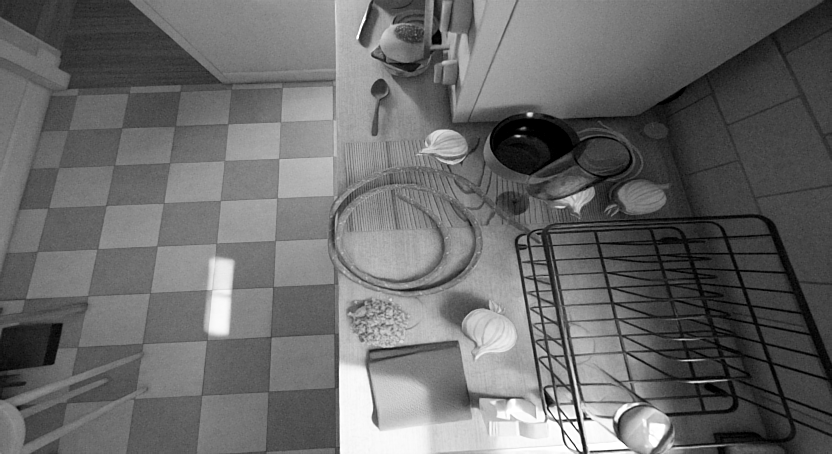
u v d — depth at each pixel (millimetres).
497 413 339
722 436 358
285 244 1324
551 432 364
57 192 1381
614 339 393
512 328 346
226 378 1182
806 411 330
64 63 1569
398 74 484
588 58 314
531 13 250
